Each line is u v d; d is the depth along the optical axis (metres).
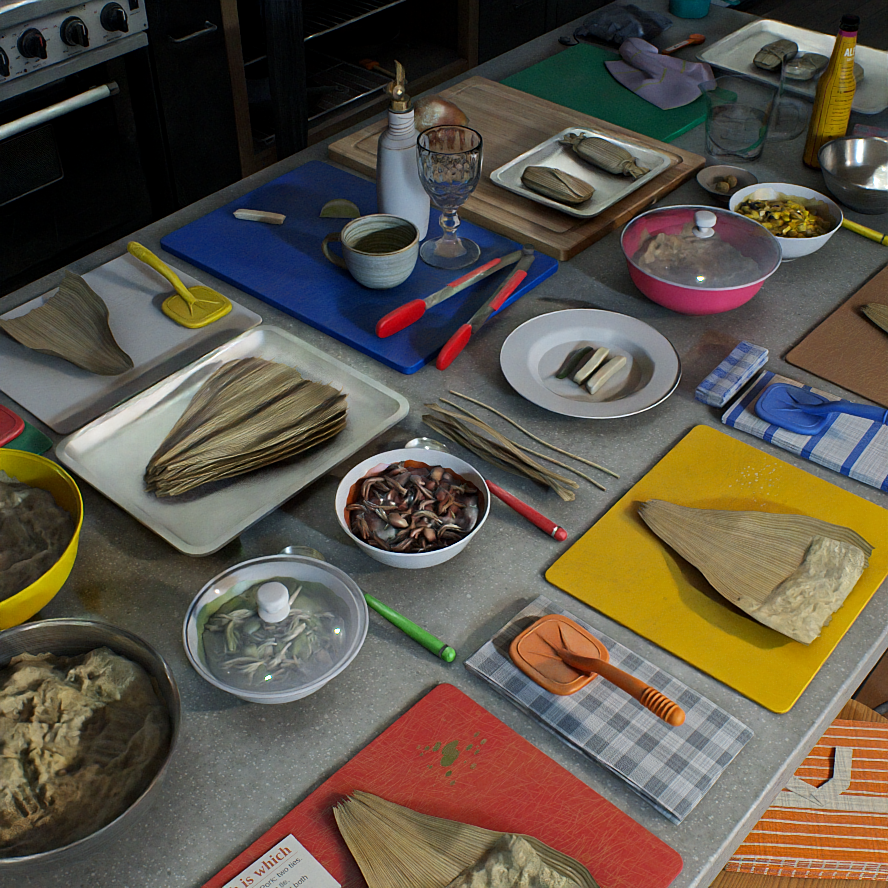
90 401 1.335
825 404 1.271
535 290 1.510
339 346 1.420
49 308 1.477
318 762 0.975
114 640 0.975
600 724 0.989
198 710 1.015
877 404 1.331
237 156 3.046
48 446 1.276
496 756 0.974
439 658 1.058
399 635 1.079
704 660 1.049
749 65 2.048
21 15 2.382
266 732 0.998
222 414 1.269
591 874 0.893
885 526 1.176
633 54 1.988
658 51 2.100
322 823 0.927
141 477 1.240
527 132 1.809
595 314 1.435
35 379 1.367
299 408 1.281
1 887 0.889
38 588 1.021
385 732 0.993
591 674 1.016
